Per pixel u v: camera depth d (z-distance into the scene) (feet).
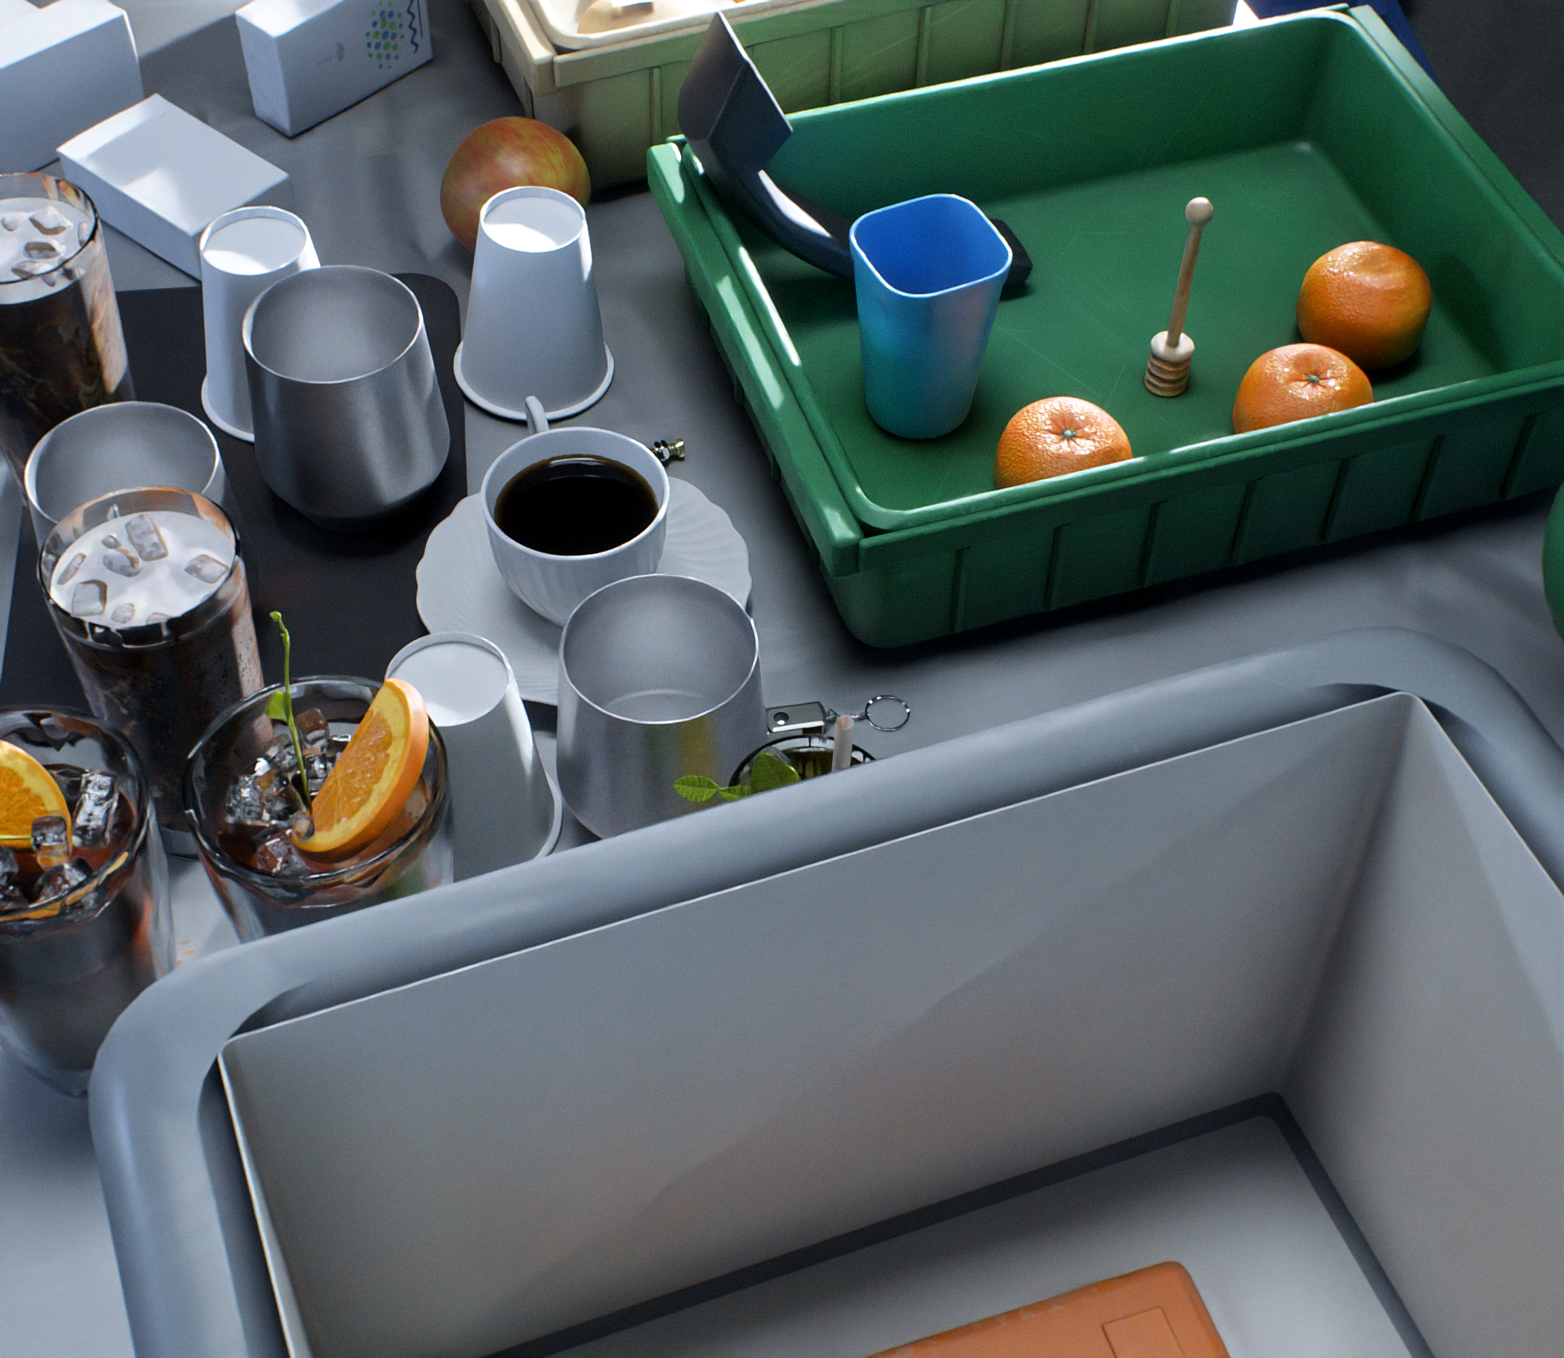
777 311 3.839
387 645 3.400
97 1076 1.990
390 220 4.052
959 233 3.543
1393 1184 2.565
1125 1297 2.555
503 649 3.386
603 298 3.923
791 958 2.200
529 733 3.081
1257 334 3.805
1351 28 3.923
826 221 3.735
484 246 3.560
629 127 3.983
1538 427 3.438
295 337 3.488
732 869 2.106
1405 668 2.253
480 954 2.054
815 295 3.865
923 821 2.149
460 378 3.758
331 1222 2.255
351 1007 2.007
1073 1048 2.537
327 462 3.366
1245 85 3.994
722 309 3.480
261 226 3.575
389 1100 2.135
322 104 4.197
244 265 3.516
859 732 3.317
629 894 2.084
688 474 3.653
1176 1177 2.739
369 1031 2.043
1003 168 3.959
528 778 3.082
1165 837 2.278
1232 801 2.273
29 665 3.373
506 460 3.345
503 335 3.629
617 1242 2.494
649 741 2.912
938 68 4.136
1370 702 2.227
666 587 3.065
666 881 2.092
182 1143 1.917
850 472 3.238
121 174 3.950
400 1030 2.059
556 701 3.261
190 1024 1.990
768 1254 2.643
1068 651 3.418
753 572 3.518
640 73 3.911
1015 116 3.884
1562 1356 2.310
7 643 3.400
